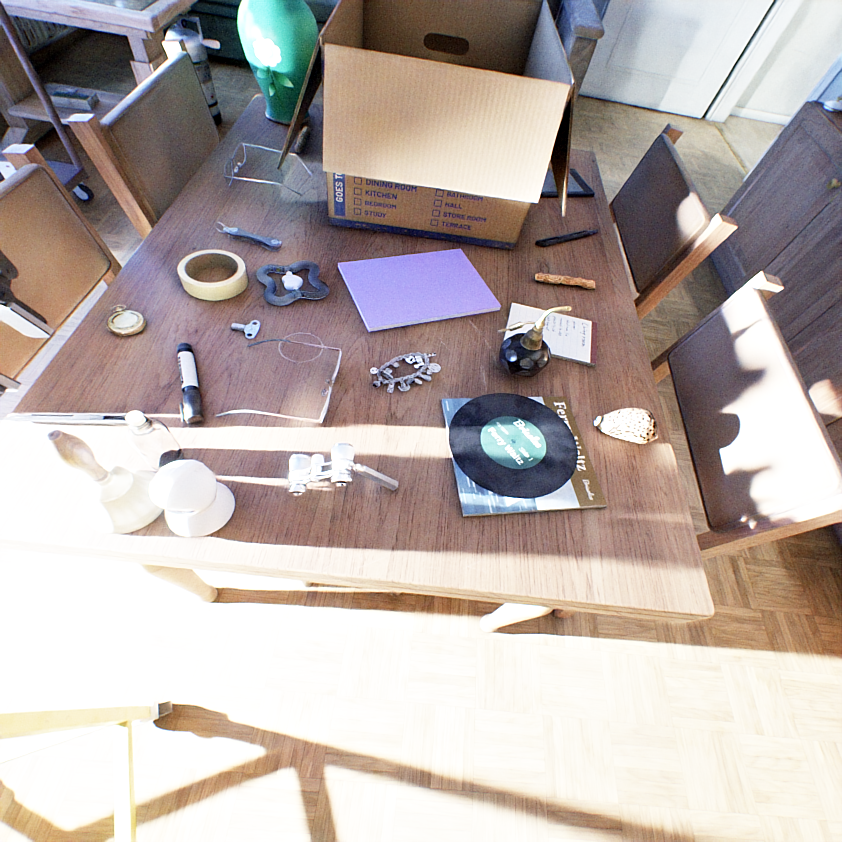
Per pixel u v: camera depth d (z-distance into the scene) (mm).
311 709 1032
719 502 648
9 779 904
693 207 845
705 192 2754
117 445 550
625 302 838
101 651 1044
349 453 518
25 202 635
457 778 995
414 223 843
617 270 893
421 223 842
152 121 835
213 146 1051
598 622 1223
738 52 3078
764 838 1003
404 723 1040
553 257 890
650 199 980
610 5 2950
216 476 544
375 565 508
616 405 690
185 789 928
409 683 1086
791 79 3354
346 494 552
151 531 498
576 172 1088
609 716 1100
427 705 1065
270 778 955
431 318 736
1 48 1898
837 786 1077
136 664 1039
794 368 608
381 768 988
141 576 1145
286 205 876
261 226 829
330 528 525
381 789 968
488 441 611
